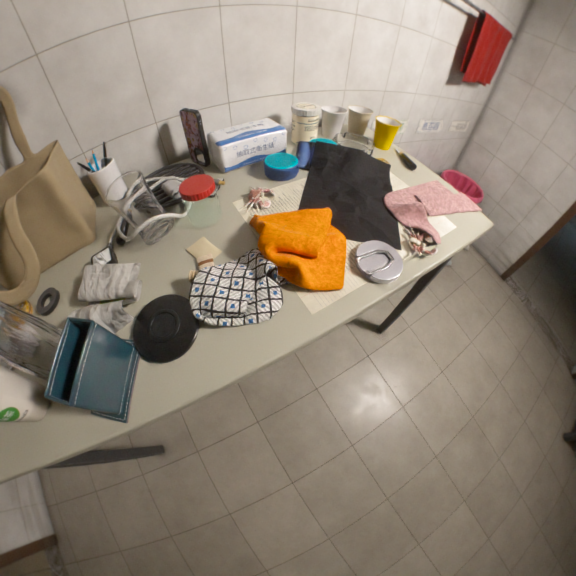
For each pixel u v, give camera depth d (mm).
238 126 512
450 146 1177
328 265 393
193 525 679
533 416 917
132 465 776
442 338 1167
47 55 200
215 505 738
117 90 346
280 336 331
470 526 662
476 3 422
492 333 1189
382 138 607
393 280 382
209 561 600
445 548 621
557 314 1282
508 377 1047
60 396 189
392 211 472
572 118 588
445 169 1372
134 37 276
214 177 519
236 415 945
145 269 378
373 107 738
